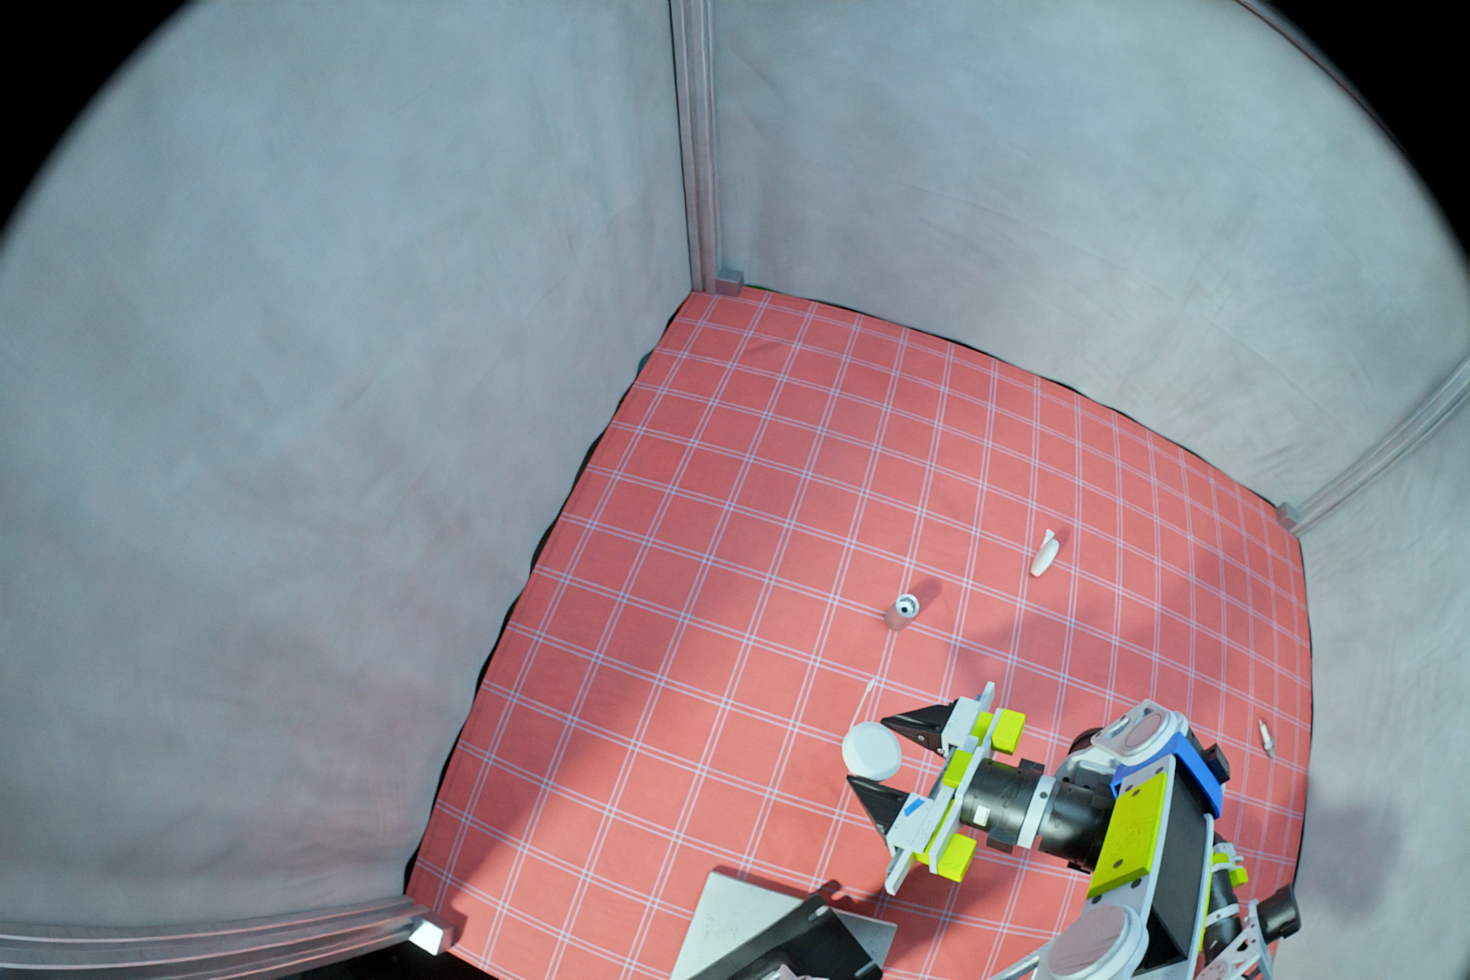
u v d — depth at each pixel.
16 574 0.094
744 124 0.554
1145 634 0.643
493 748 0.612
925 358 0.794
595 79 0.362
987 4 0.270
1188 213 0.392
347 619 0.387
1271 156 0.229
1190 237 0.420
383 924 0.448
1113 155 0.384
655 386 0.775
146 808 0.197
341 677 0.392
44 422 0.091
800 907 0.531
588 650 0.649
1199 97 0.233
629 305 0.684
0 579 0.083
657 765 0.606
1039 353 0.747
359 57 0.147
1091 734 0.409
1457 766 0.208
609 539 0.695
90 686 0.155
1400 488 0.394
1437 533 0.301
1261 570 0.674
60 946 0.091
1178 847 0.211
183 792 0.232
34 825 0.101
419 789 0.557
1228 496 0.721
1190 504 0.713
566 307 0.533
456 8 0.175
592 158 0.436
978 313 0.739
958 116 0.441
